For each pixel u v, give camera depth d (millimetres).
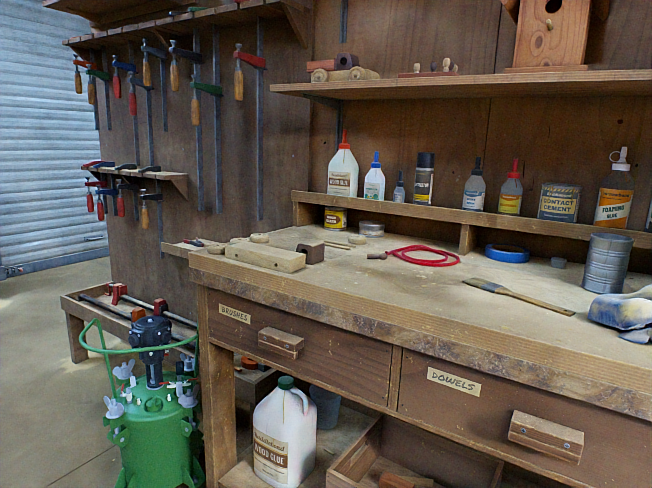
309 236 1205
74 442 1547
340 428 1402
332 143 1347
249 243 969
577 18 784
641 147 915
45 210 3440
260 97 1387
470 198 1054
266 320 920
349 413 1483
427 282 840
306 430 1136
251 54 1435
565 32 799
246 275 900
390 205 1129
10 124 3136
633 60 894
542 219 967
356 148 1304
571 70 796
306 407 1120
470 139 1114
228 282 935
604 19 881
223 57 1506
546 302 753
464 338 659
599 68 930
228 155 1582
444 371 710
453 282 846
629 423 570
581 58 794
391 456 1251
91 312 1849
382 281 836
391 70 1196
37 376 1957
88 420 1673
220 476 1170
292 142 1410
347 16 1237
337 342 824
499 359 634
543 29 818
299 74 1345
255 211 1560
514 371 625
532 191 1055
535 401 635
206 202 1697
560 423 621
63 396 1818
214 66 1459
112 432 1181
